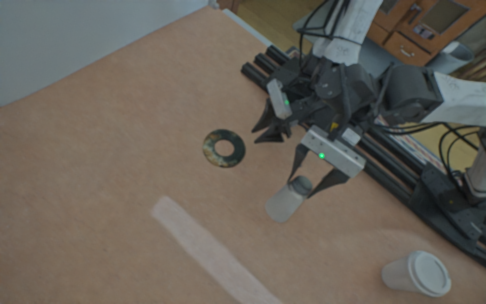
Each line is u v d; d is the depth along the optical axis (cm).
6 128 66.1
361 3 55.7
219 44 95.4
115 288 56.2
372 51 244.7
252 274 63.4
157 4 84.3
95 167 66.6
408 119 42.6
